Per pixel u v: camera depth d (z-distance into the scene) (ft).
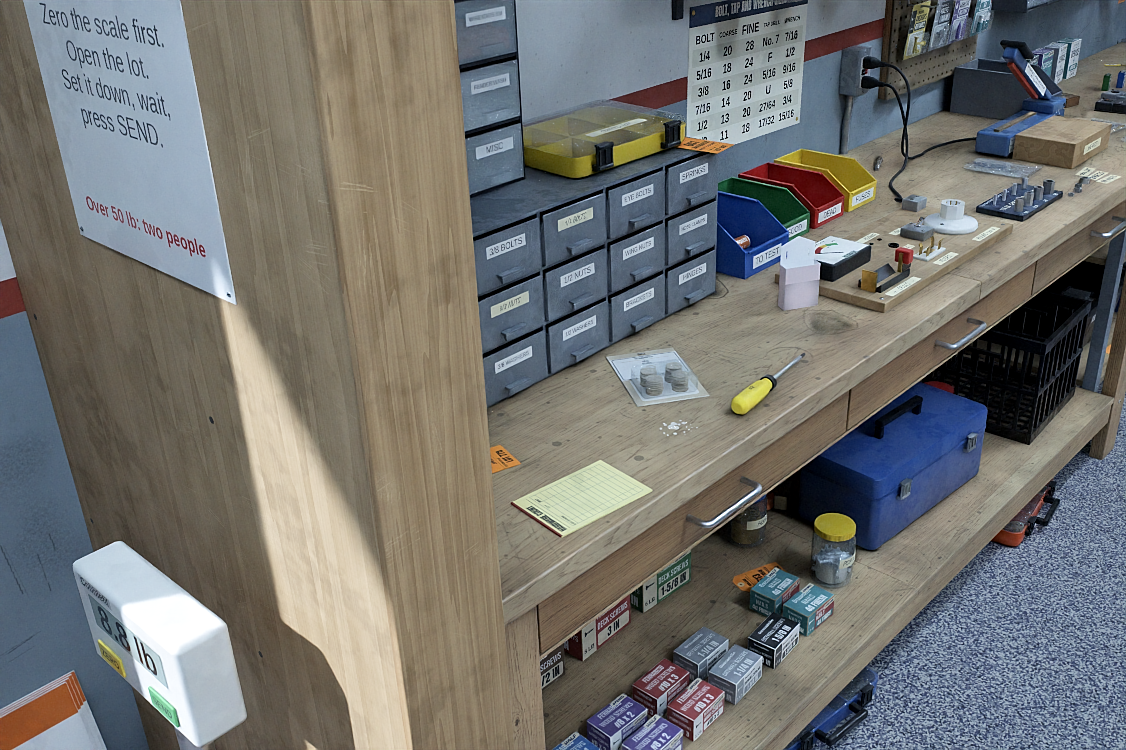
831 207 7.515
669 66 7.115
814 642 7.237
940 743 7.296
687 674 6.788
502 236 5.106
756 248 6.687
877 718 7.515
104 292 3.918
